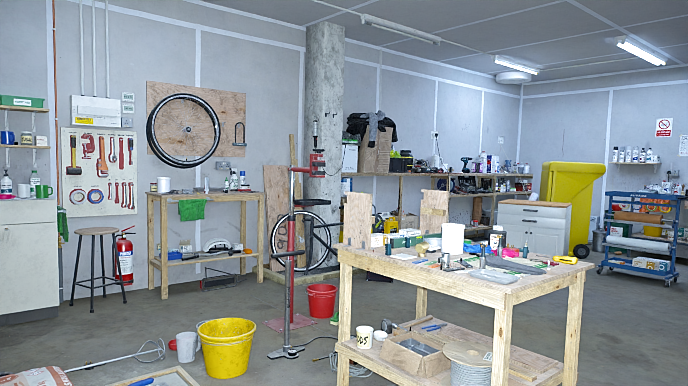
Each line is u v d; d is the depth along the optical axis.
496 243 2.252
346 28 5.107
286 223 4.996
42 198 3.281
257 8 4.513
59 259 3.707
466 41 5.506
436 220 2.640
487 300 1.668
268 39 4.822
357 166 5.467
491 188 7.821
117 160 3.952
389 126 5.540
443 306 3.924
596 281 4.941
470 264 1.952
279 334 3.193
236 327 2.765
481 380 1.819
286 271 2.825
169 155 4.135
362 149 5.401
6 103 3.263
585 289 4.603
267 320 3.463
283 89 4.991
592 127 7.287
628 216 5.054
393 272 2.030
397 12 4.514
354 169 5.321
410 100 6.322
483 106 7.465
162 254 3.864
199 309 3.670
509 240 5.539
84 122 3.698
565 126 7.611
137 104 4.038
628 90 6.877
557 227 5.251
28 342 2.940
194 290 4.188
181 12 4.218
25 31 3.478
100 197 3.890
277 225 4.873
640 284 4.866
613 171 7.073
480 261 1.848
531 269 1.819
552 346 3.117
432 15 4.575
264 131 4.883
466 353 1.878
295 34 5.032
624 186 6.963
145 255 4.191
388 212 6.080
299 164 5.210
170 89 4.196
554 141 7.760
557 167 6.137
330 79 4.971
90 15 3.747
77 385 2.412
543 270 1.830
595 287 4.691
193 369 2.631
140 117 4.063
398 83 6.141
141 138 4.083
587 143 7.353
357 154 5.330
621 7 4.197
